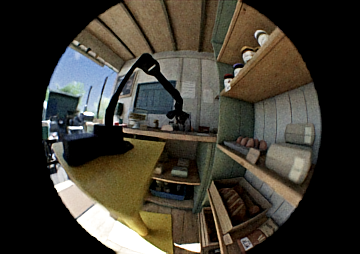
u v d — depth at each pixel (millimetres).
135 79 1178
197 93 1094
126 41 644
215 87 1070
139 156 211
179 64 1110
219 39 414
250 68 166
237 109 473
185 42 893
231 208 208
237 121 474
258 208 138
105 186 63
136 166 153
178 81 1106
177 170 671
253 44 169
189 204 628
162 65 1134
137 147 291
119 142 232
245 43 199
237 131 475
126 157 184
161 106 1186
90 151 111
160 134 558
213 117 1080
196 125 1093
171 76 1122
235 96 436
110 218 208
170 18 369
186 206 598
